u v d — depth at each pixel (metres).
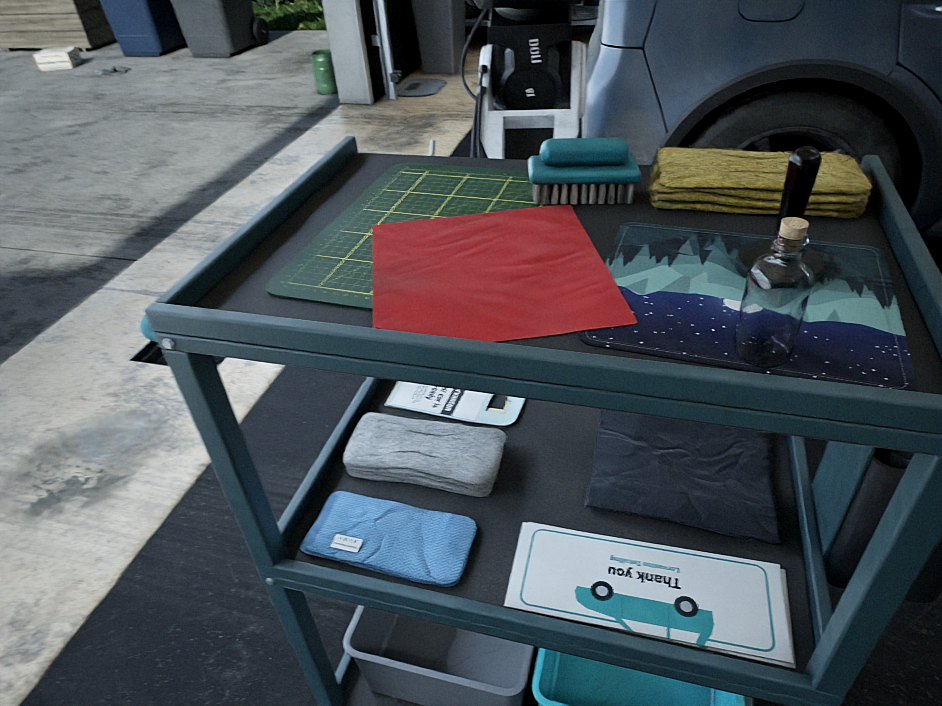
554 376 0.448
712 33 1.698
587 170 0.645
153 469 1.613
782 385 0.405
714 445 0.845
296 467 1.582
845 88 1.756
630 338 0.484
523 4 0.987
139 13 5.051
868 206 0.626
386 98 3.952
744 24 1.664
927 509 0.429
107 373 1.939
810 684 0.589
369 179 0.758
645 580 0.699
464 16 4.330
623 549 0.731
